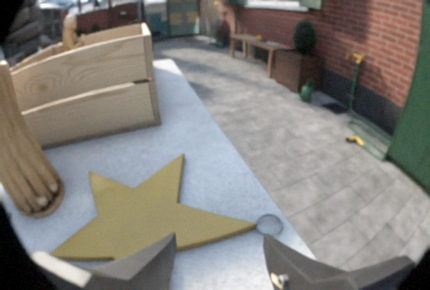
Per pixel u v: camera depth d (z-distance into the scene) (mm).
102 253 153
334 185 1180
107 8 5346
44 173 194
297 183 1221
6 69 151
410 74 1298
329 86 2361
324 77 2406
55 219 184
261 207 231
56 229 172
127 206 211
